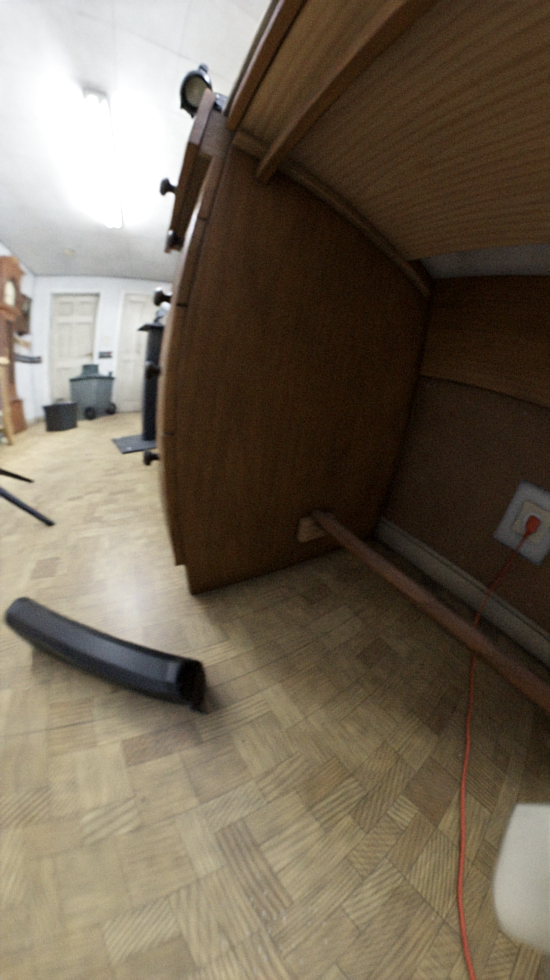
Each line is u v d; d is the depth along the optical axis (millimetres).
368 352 379
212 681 267
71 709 142
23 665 149
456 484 489
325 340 319
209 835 72
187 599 404
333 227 199
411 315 388
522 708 186
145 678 180
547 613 275
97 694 180
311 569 562
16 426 1273
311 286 252
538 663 265
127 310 2026
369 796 124
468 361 380
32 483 608
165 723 185
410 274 307
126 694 200
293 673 306
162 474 316
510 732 156
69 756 90
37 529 413
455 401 449
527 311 218
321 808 114
